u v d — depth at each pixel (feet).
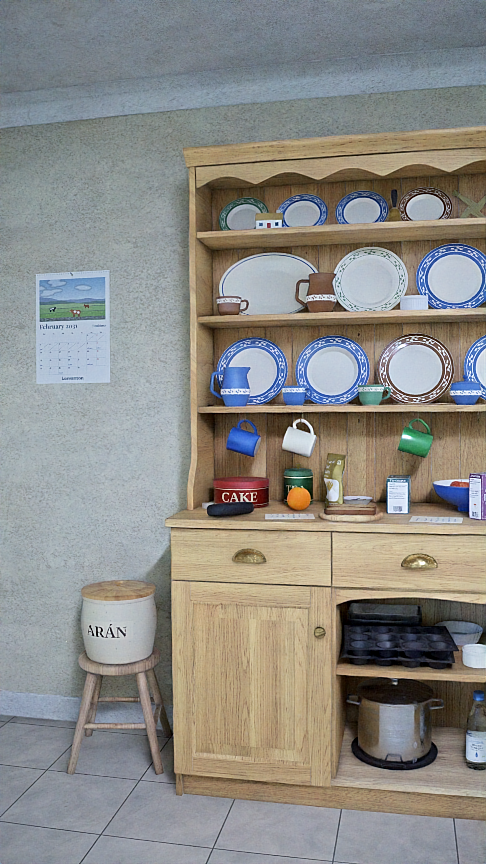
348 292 8.443
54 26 7.524
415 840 6.780
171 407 9.157
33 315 9.491
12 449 9.605
